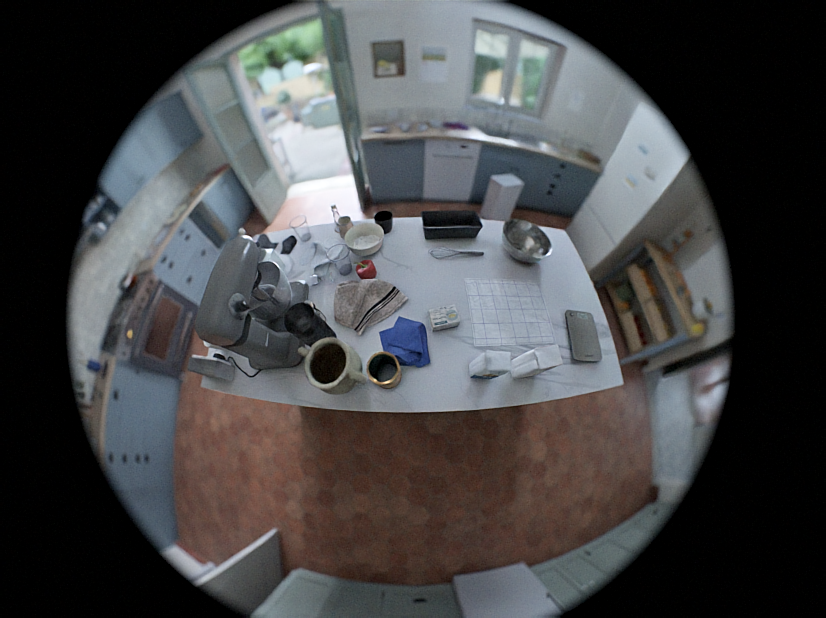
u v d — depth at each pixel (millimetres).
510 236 866
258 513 1049
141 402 945
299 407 1450
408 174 2001
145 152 731
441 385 630
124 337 841
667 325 1017
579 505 945
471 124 1760
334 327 730
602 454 1098
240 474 1187
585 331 648
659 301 1065
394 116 1728
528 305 733
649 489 778
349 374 483
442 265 826
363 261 773
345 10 555
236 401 1462
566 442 1208
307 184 2844
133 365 922
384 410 605
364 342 702
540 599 377
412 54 1057
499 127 1665
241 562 531
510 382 618
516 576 654
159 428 1074
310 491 1171
